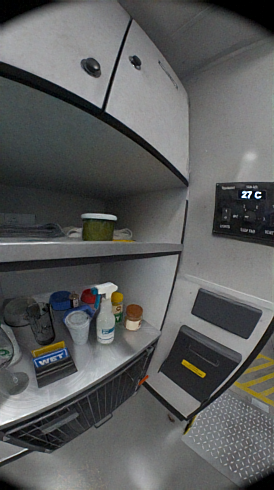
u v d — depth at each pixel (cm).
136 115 16.0
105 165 30.1
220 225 31.6
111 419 40.6
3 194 39.6
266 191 19.9
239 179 25.7
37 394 16.6
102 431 33.2
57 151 22.0
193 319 42.9
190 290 44.5
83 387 22.0
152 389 58.4
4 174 29.1
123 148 21.8
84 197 69.4
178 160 28.0
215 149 28.0
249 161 22.1
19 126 12.0
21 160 23.1
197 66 17.8
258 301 25.8
